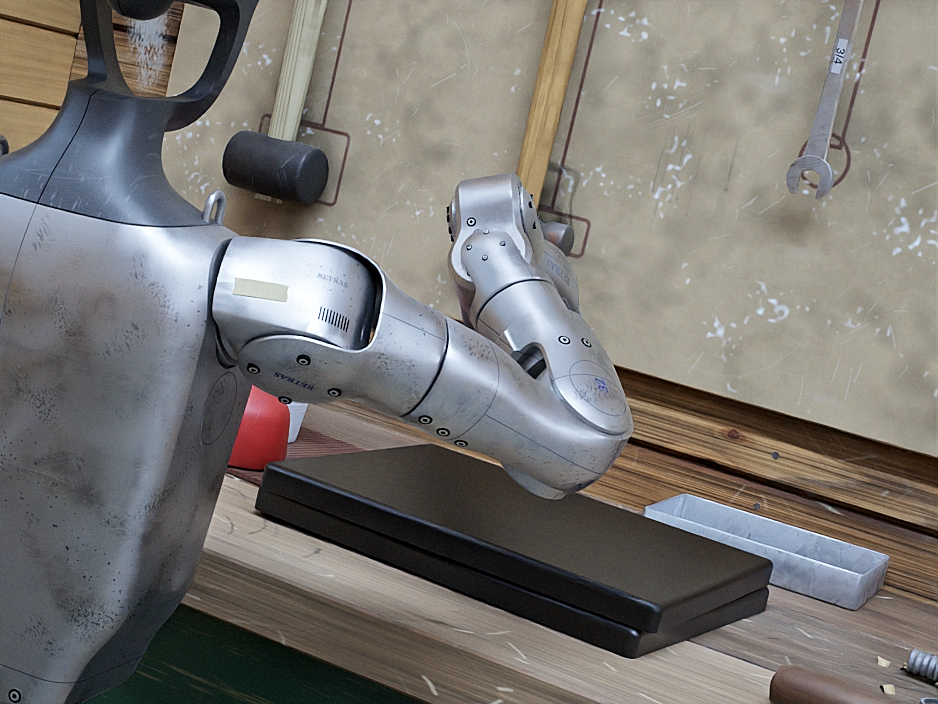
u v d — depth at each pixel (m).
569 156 1.665
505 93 1.695
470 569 1.190
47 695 0.957
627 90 1.638
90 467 0.930
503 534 1.216
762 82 1.579
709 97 1.602
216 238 0.947
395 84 1.750
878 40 1.532
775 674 1.089
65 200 0.935
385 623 1.095
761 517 1.587
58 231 0.930
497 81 1.699
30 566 0.946
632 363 1.638
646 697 1.055
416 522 1.204
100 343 0.921
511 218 1.134
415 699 1.120
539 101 1.627
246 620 1.142
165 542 0.965
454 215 1.152
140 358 0.919
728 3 1.593
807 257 1.562
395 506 1.220
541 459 1.007
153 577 0.965
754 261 1.584
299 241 0.963
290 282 0.939
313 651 1.119
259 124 1.824
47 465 0.936
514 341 1.068
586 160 1.657
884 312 1.531
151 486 0.935
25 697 0.958
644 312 1.633
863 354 1.540
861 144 1.539
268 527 1.253
